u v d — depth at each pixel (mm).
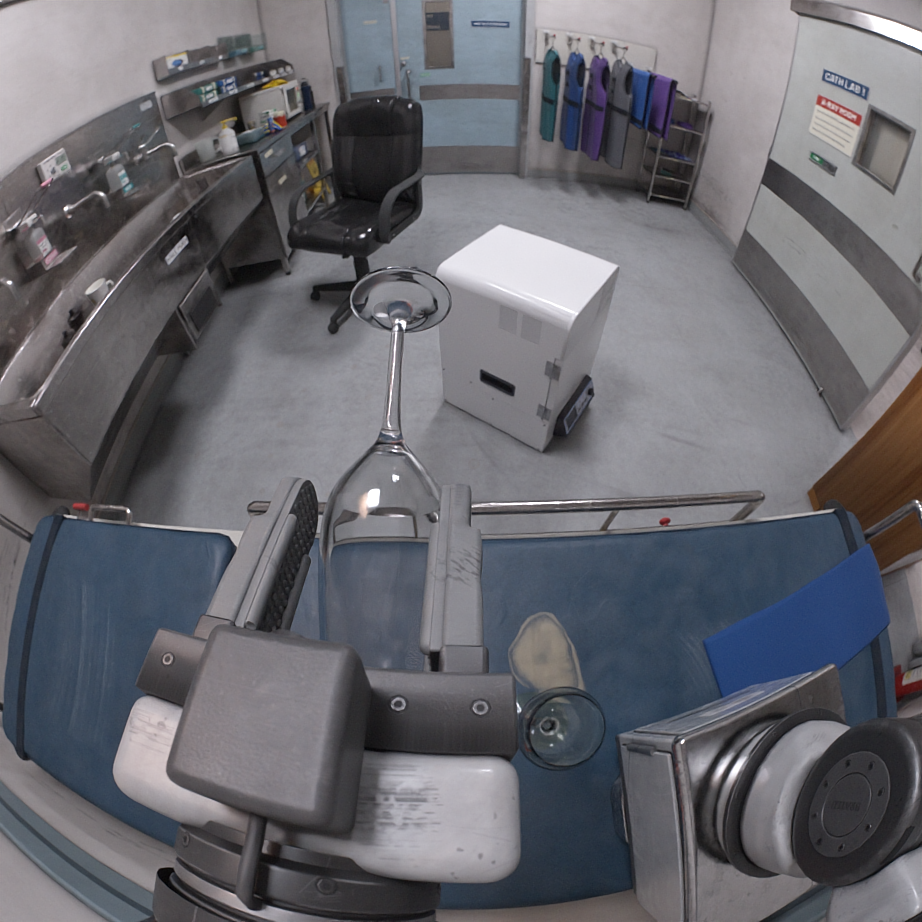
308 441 1679
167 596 553
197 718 53
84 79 669
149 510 1499
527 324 1193
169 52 1093
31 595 518
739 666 477
